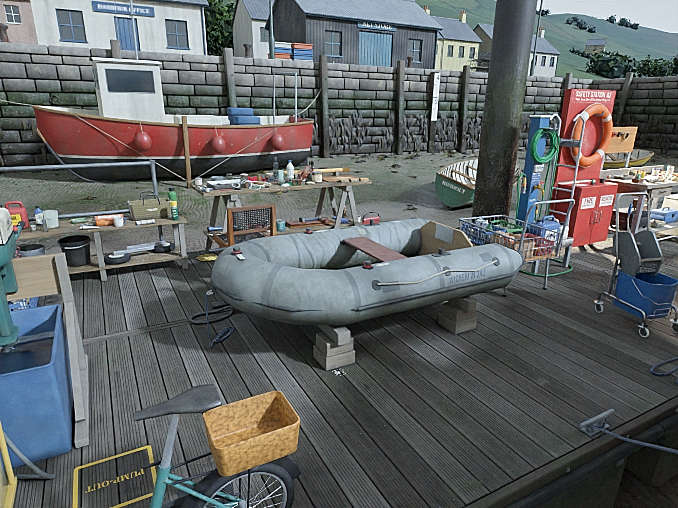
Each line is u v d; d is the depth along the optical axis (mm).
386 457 2217
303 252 3579
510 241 4074
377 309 2874
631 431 2448
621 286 3614
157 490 1465
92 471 2107
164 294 4067
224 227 4703
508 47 4576
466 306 3361
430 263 3101
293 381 2816
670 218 5797
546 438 2362
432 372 2935
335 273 2828
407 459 2207
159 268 4705
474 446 2299
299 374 2890
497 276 3319
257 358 3064
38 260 2569
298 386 2766
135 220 4495
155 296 4023
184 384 2770
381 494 2018
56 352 2231
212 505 1667
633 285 3503
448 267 3125
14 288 2527
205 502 1567
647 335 3394
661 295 3388
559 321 3664
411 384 2803
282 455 1563
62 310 3733
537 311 3839
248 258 2907
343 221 5588
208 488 1568
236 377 2849
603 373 2951
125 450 2237
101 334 3352
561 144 4912
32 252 4084
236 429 1675
